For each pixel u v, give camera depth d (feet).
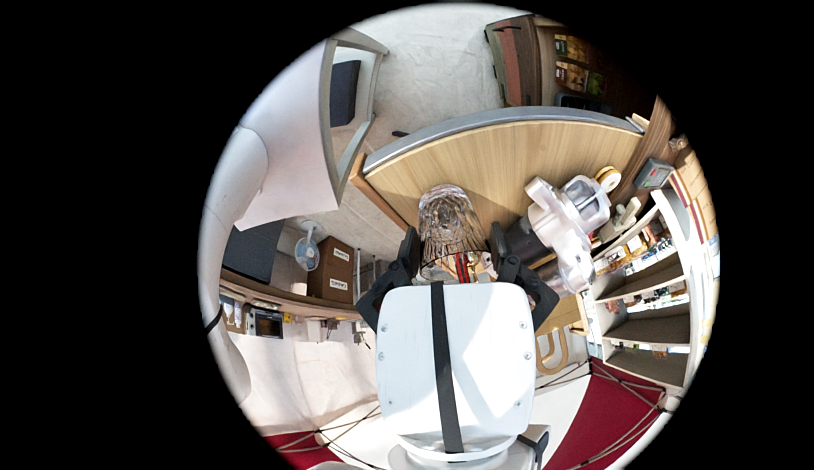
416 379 0.224
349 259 4.559
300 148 0.399
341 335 5.371
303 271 4.387
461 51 0.805
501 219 0.946
